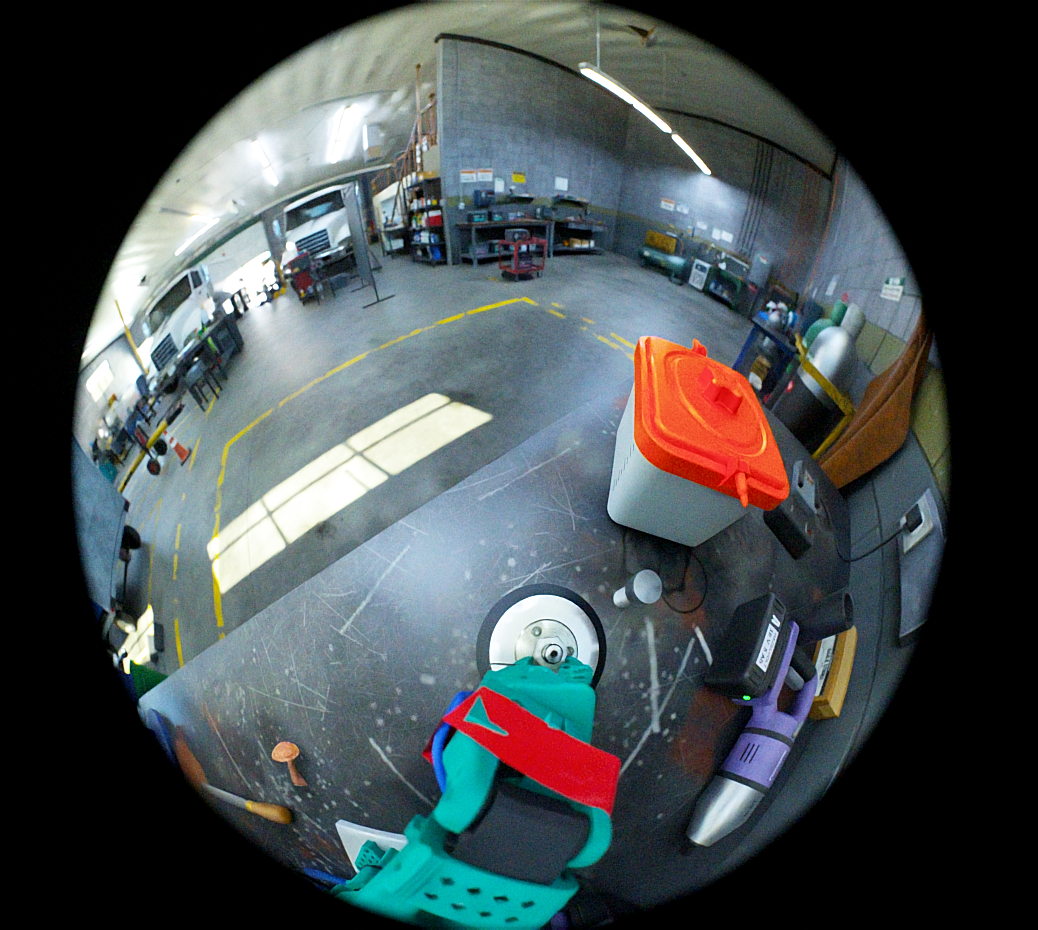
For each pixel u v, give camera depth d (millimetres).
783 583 225
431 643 220
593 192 4524
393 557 271
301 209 4066
